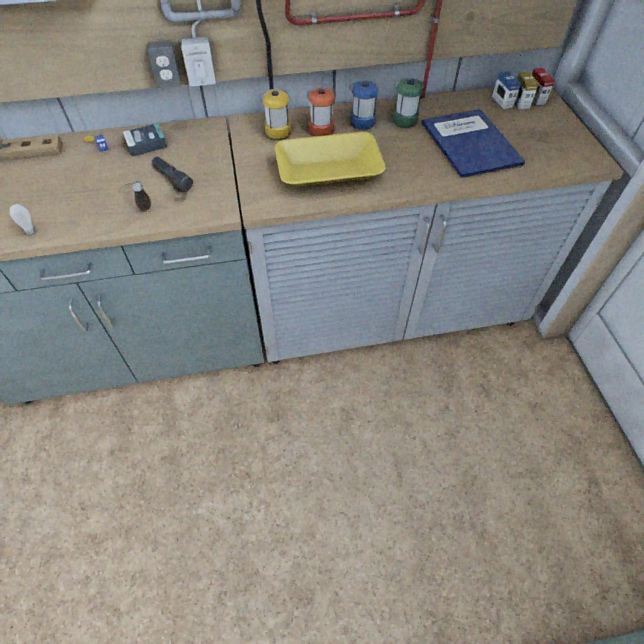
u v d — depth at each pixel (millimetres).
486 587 1628
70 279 1445
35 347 1663
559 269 1879
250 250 1482
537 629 1560
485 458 1880
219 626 1564
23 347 1651
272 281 1621
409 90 1523
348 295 1767
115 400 2020
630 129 1597
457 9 1523
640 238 1696
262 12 1371
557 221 1652
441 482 1827
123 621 1572
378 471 1851
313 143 1494
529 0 1542
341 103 1705
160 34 1422
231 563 1669
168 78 1480
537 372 2096
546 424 1960
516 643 1538
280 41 1500
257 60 1532
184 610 1589
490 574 1650
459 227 1587
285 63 1556
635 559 1676
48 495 1799
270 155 1538
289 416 1979
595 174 1485
